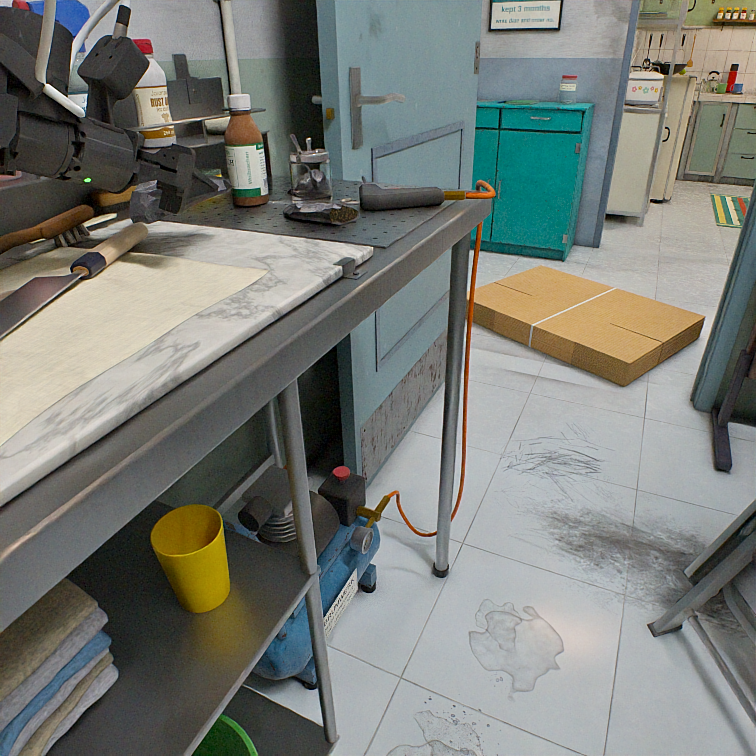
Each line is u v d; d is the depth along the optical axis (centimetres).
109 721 48.7
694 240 367.0
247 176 77.6
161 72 78.9
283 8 114.0
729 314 172.0
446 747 98.3
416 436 181.1
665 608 122.4
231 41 100.1
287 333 43.8
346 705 105.4
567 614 122.0
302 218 71.8
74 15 66.2
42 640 44.0
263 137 100.9
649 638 116.0
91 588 61.6
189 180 48.2
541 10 304.2
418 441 178.8
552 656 113.3
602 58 302.9
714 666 109.8
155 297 47.7
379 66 113.5
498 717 102.7
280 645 96.8
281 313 46.2
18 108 39.5
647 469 164.3
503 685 108.2
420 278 162.4
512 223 330.4
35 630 44.6
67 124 43.4
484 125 310.9
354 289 51.8
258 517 87.9
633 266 322.0
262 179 79.1
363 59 107.1
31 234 57.7
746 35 508.3
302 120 128.9
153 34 86.9
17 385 35.0
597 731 99.8
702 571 111.6
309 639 100.5
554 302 250.0
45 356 38.5
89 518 28.4
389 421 163.4
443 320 192.1
